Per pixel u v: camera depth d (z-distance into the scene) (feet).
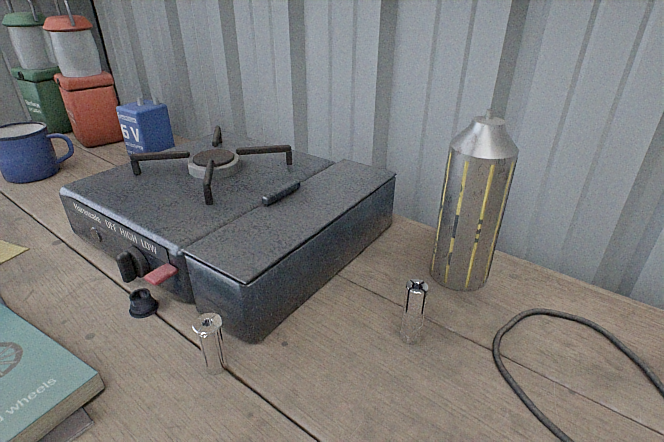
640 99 1.547
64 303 1.461
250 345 1.301
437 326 1.374
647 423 1.085
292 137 2.781
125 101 4.013
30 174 2.259
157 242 1.380
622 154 1.653
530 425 1.075
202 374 1.207
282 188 1.577
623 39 1.507
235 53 2.889
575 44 1.602
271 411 1.106
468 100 1.947
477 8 1.771
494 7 1.723
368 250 1.752
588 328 1.373
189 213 1.516
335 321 1.392
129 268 1.460
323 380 1.191
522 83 1.852
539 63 1.704
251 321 1.242
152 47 3.365
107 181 1.742
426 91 2.059
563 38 1.618
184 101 3.420
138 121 2.390
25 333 1.227
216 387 1.169
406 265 1.663
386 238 1.831
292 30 2.442
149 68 3.518
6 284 1.548
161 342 1.310
